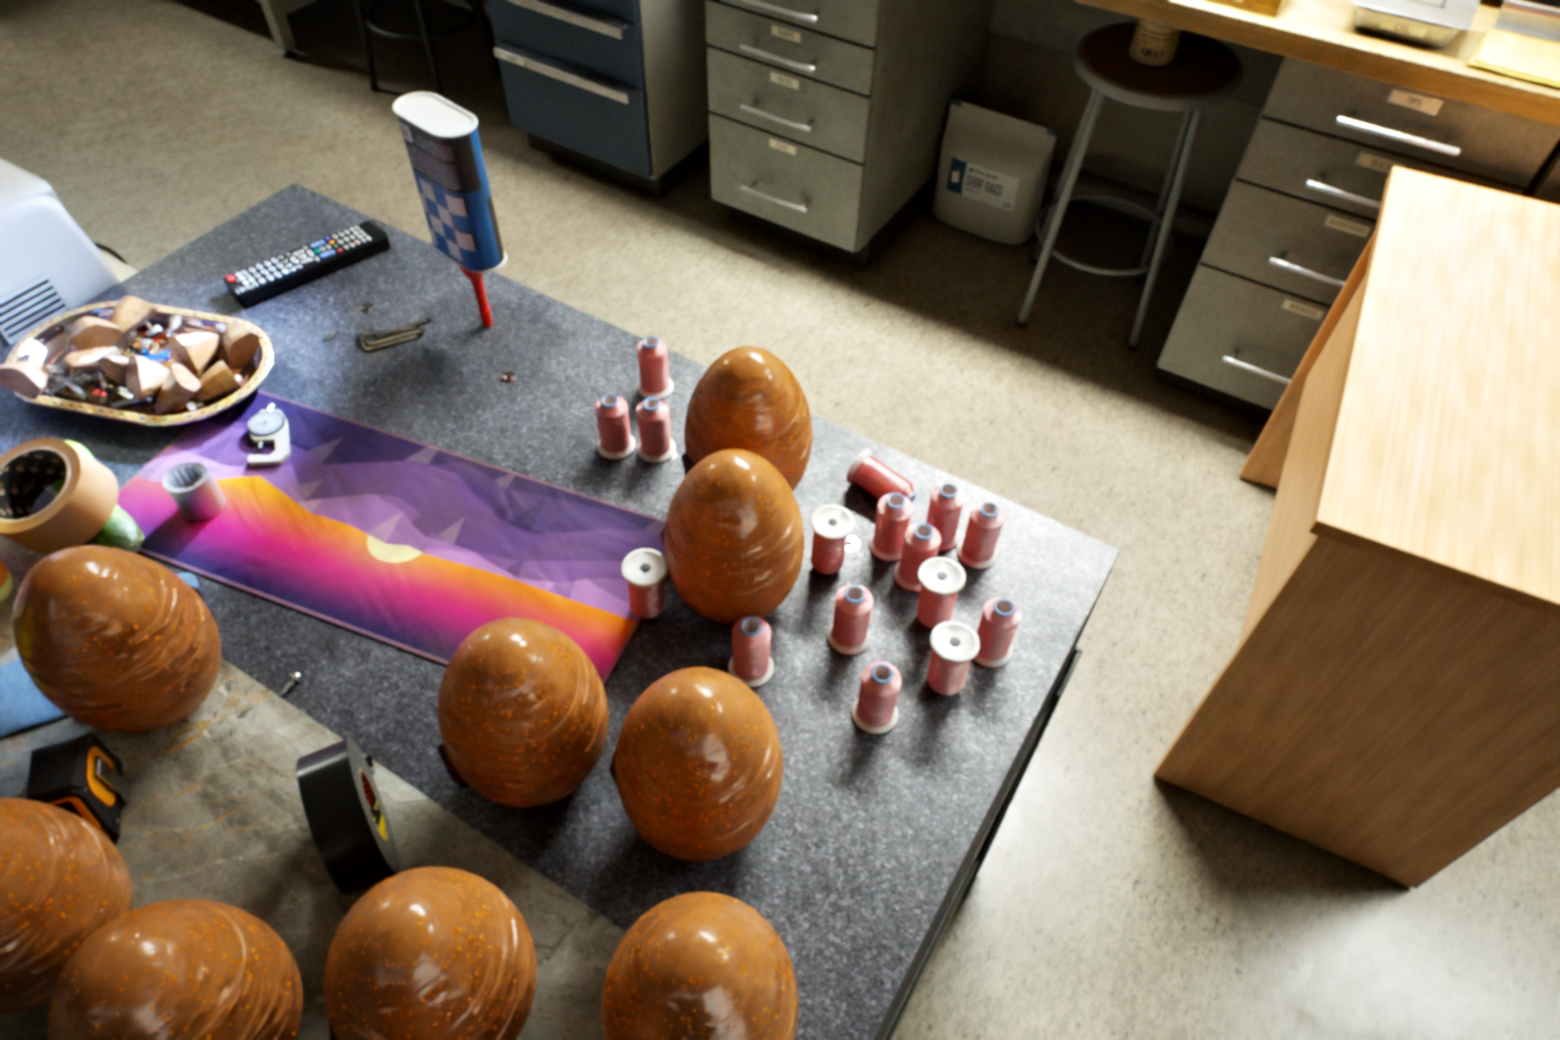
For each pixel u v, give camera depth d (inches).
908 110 100.56
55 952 26.45
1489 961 64.65
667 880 31.94
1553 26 69.21
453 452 43.46
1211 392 96.83
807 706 36.04
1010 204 109.38
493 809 33.31
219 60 135.23
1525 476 51.13
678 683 28.04
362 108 128.45
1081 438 93.82
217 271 51.14
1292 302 83.15
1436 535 48.48
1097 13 103.07
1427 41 67.90
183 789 33.47
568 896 31.51
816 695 36.34
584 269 108.39
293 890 31.44
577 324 49.24
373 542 40.21
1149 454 92.70
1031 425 94.76
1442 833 62.14
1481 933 65.76
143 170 118.11
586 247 110.92
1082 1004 62.29
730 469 33.04
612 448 43.20
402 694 35.96
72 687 30.57
